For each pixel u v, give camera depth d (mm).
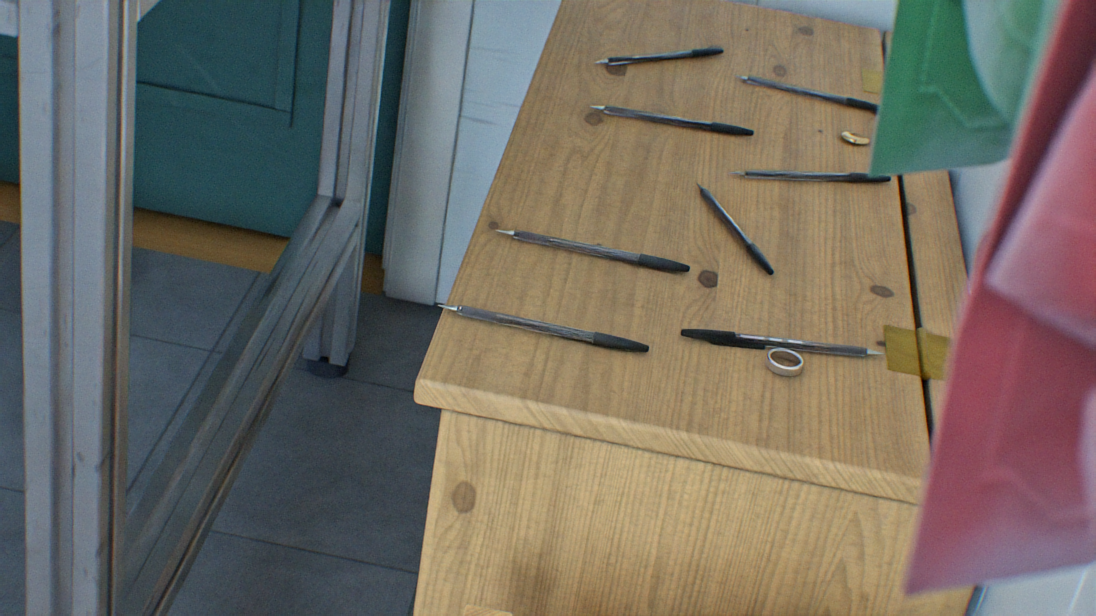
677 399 1047
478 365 1047
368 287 2016
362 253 1798
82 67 858
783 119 1464
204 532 1294
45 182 894
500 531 1076
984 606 1055
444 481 1063
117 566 1063
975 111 553
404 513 1653
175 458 1308
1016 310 331
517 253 1181
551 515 1064
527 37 1835
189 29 1957
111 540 1048
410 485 1694
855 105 1506
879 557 1045
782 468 1017
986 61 427
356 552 1591
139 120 2024
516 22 1829
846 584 1059
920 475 1014
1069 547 371
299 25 1935
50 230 909
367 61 1649
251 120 1998
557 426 1025
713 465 1029
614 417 1020
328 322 1814
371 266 2055
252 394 1398
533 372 1050
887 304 1197
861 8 1768
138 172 2059
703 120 1436
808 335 1141
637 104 1445
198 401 1378
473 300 1116
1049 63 292
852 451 1026
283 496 1648
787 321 1154
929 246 1288
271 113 1989
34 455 985
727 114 1455
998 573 369
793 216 1299
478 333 1080
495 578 1095
